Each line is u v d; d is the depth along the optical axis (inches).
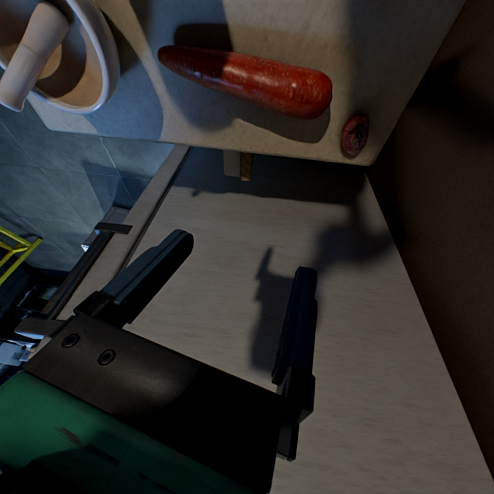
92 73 7.86
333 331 14.29
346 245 19.15
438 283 16.49
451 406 12.08
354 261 18.08
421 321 15.12
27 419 2.04
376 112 8.46
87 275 15.73
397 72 7.44
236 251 17.95
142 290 3.97
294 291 4.03
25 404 2.12
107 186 61.86
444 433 11.31
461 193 15.48
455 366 14.42
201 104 8.89
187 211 20.58
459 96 16.61
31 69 6.76
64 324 3.10
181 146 28.17
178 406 2.26
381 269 17.73
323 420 11.33
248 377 12.34
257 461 2.00
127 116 9.60
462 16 17.22
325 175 26.02
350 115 8.64
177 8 6.77
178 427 2.13
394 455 10.65
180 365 2.56
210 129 9.67
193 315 14.37
